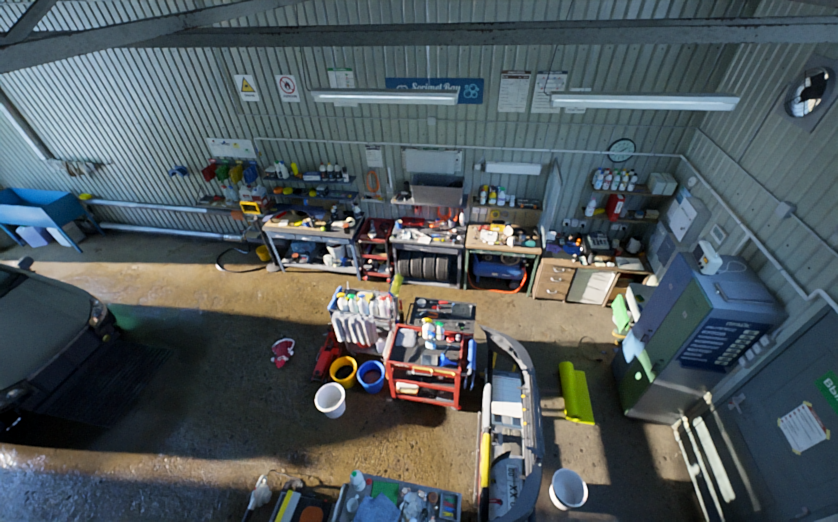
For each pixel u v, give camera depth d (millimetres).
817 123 2252
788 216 2390
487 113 3865
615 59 3304
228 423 3705
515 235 4556
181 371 4208
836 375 2003
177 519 3073
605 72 3388
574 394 3633
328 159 4647
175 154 5071
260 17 3651
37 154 5474
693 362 2801
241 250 5916
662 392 3151
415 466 3319
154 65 4227
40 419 3820
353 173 4705
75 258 5969
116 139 5098
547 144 3952
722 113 3193
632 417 3531
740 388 2694
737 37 932
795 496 2175
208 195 5457
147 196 5771
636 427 3508
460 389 3890
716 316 2447
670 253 3611
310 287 5210
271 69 3999
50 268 5791
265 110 4339
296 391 3952
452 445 3448
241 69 4055
